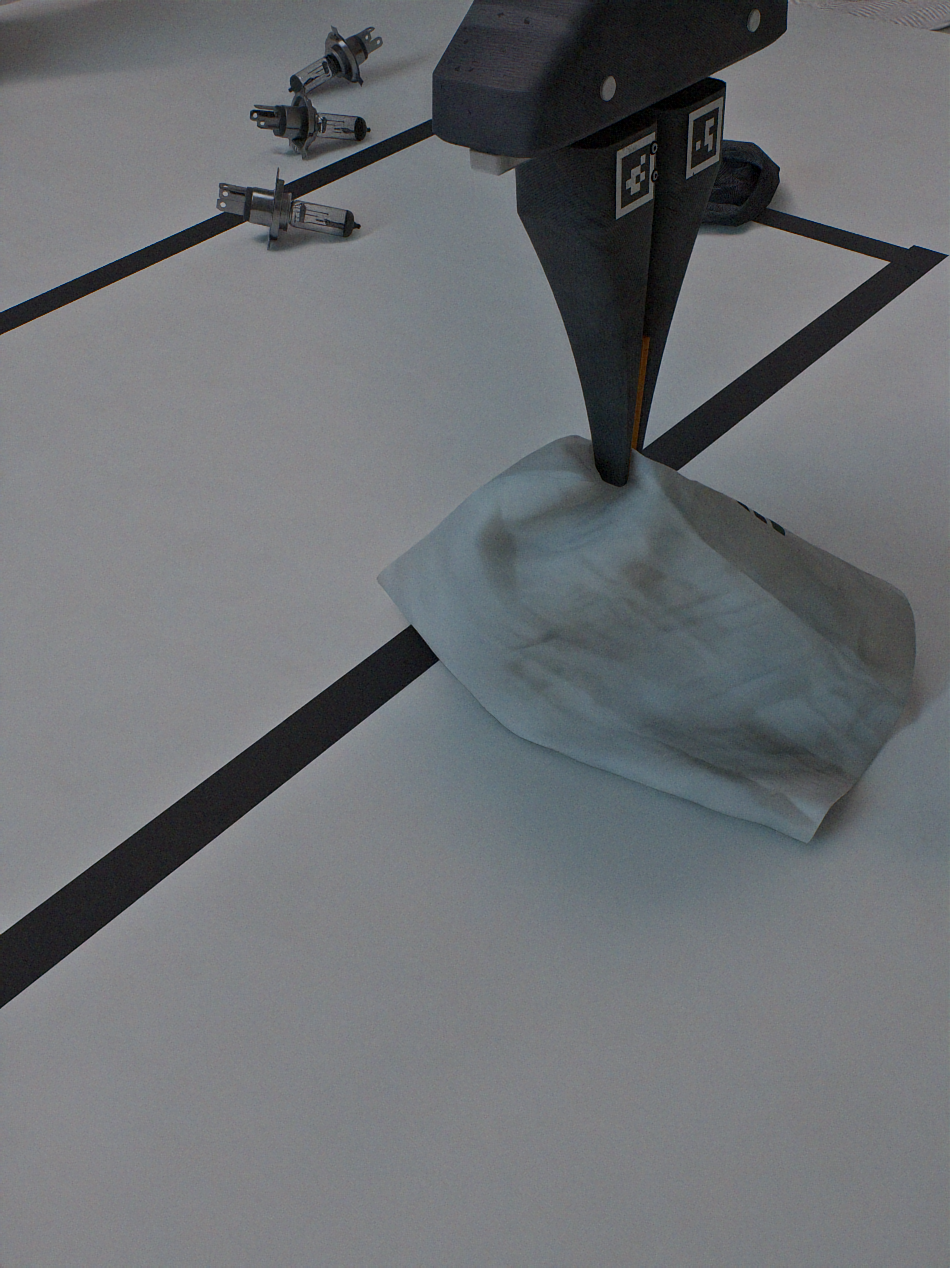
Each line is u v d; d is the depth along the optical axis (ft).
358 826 1.402
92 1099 1.162
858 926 1.290
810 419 2.024
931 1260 1.040
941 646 1.609
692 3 1.002
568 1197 1.085
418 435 2.010
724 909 1.309
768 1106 1.144
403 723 1.523
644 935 1.286
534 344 2.228
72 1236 1.068
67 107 3.213
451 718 1.528
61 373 2.182
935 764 1.456
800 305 2.321
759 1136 1.123
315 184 2.798
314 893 1.334
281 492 1.897
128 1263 1.051
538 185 1.055
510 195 2.732
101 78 3.383
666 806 1.416
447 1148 1.120
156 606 1.699
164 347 2.245
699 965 1.258
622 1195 1.086
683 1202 1.080
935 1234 1.056
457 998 1.235
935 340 2.212
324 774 1.462
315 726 1.521
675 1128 1.130
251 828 1.403
